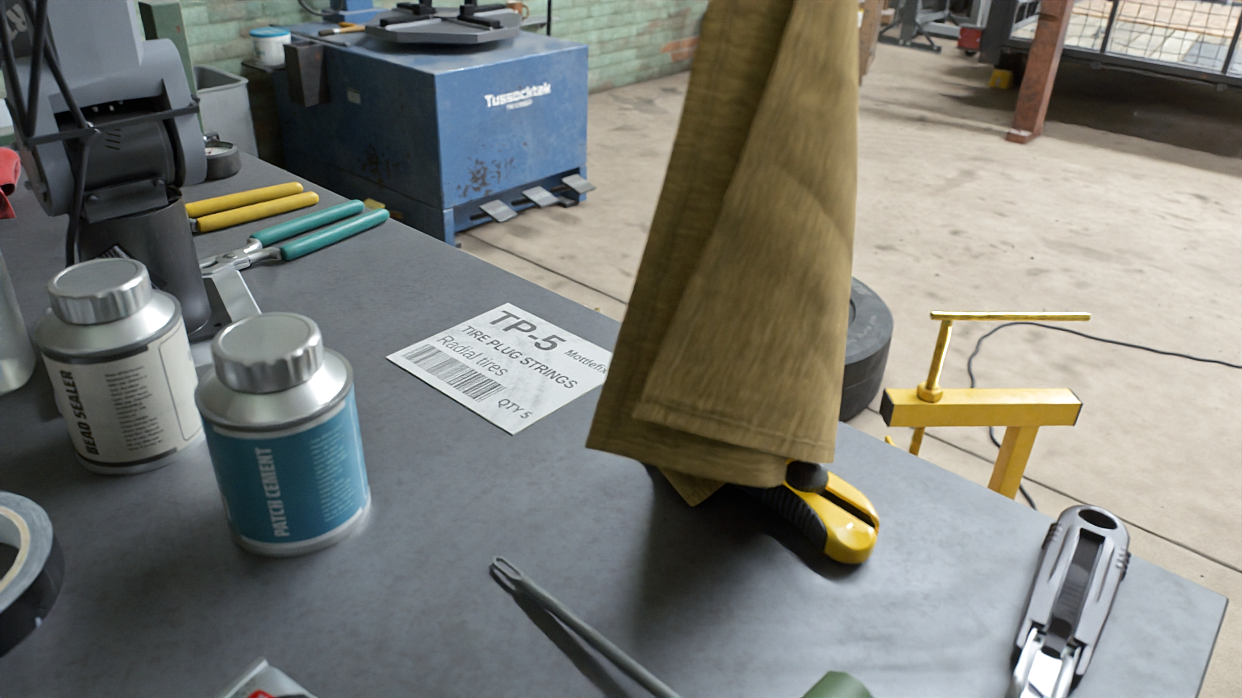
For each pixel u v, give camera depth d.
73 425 0.447
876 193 3.535
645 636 0.379
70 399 0.436
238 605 0.384
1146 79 5.811
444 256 0.715
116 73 0.480
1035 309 2.670
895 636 0.383
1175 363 2.408
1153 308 2.709
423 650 0.367
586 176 3.235
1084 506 0.446
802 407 0.366
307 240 0.705
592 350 0.590
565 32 4.452
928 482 0.479
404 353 0.577
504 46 2.914
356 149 2.977
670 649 0.373
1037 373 2.333
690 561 0.420
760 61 0.297
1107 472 1.958
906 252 3.017
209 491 0.450
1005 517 0.455
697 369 0.335
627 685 0.356
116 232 0.505
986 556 0.429
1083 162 4.044
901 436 2.057
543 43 2.979
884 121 4.513
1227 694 1.425
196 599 0.386
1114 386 2.288
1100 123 4.698
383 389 0.541
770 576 0.413
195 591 0.390
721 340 0.334
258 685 0.331
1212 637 0.385
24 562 0.371
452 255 0.718
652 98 4.734
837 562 0.423
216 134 0.990
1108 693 0.358
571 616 0.375
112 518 0.429
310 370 0.389
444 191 2.739
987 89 5.279
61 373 0.428
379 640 0.371
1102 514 0.441
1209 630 0.389
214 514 0.435
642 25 4.884
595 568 0.414
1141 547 1.741
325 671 0.356
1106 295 2.779
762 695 0.354
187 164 0.520
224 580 0.397
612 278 2.749
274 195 0.808
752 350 0.341
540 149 2.998
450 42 2.731
